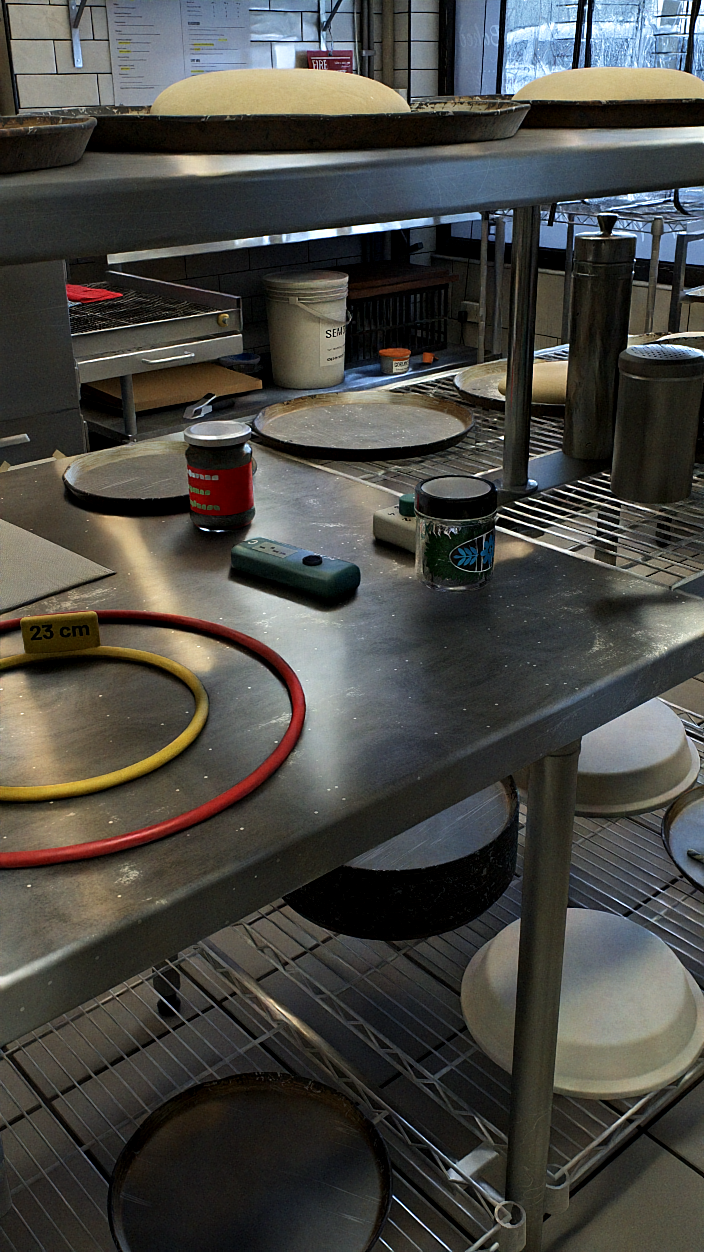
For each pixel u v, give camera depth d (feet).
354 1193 4.080
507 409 4.335
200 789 2.607
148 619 3.395
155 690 3.033
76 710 2.943
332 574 3.508
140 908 2.238
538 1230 4.110
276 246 15.578
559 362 5.836
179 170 1.922
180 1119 4.381
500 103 3.074
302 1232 3.945
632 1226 4.915
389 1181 4.063
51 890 2.289
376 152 2.298
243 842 2.424
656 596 3.530
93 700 2.989
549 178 2.402
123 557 3.882
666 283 14.161
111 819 2.506
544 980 3.616
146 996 6.192
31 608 3.517
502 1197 4.252
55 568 3.774
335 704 2.951
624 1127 5.377
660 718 6.645
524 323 4.179
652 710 6.730
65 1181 5.158
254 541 3.760
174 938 2.300
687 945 6.491
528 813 3.421
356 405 5.595
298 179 2.001
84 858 2.368
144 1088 5.627
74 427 8.770
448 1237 4.881
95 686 3.058
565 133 2.909
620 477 4.316
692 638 3.284
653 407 4.134
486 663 3.145
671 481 4.243
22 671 3.142
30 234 1.723
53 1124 5.441
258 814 2.515
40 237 1.734
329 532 4.067
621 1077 4.473
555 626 3.349
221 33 14.090
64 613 3.404
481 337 14.307
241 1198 4.068
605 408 4.687
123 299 10.586
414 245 16.235
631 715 6.681
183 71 13.925
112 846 2.379
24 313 8.238
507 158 2.309
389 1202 3.985
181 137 2.391
